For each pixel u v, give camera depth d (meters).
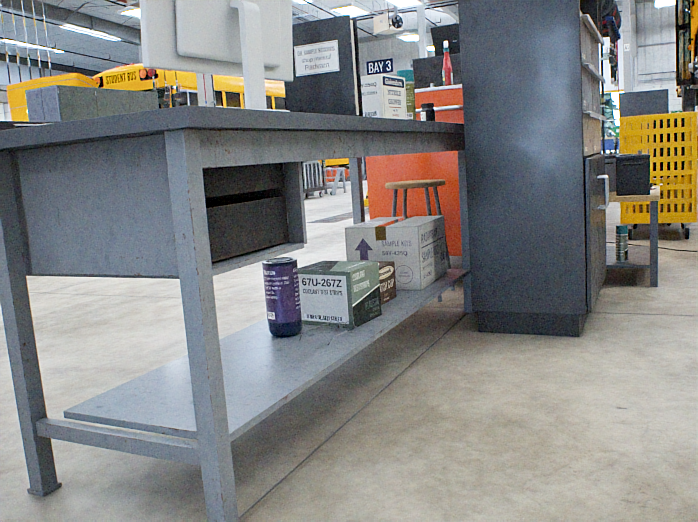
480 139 2.749
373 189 4.023
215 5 1.546
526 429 1.872
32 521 1.540
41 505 1.616
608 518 1.391
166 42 1.457
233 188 1.607
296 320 2.211
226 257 1.582
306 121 1.649
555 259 2.699
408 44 29.199
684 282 3.594
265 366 1.911
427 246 2.891
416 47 29.089
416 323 3.142
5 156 1.569
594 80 3.055
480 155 2.760
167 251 1.441
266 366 1.910
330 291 2.290
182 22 1.465
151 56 1.424
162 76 13.045
